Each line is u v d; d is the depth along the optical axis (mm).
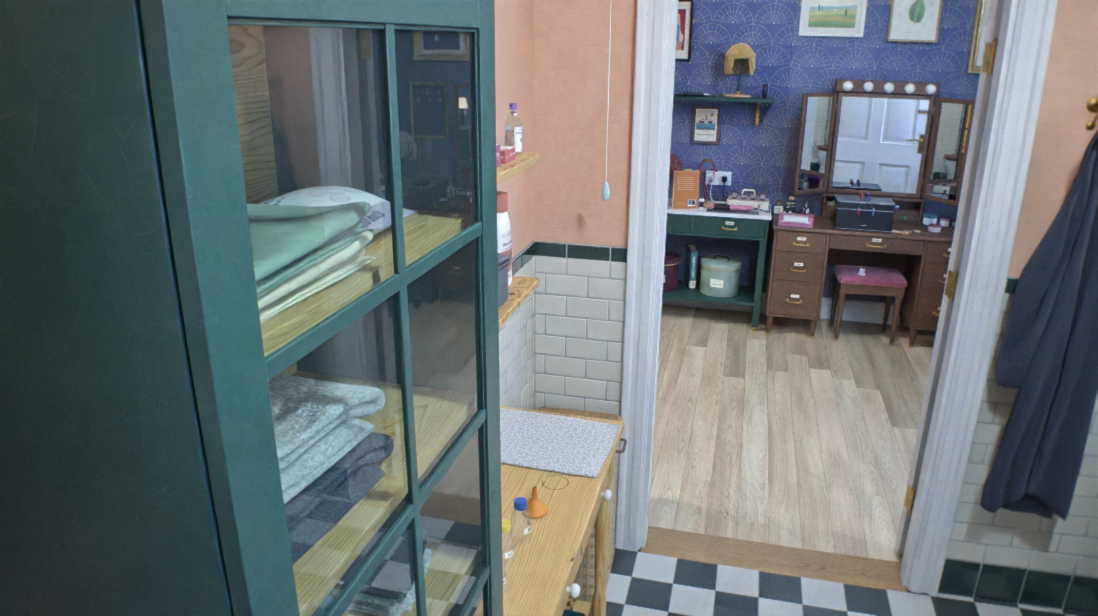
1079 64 2061
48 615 650
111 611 623
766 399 4169
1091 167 2008
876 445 3686
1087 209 2029
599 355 2716
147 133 463
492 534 1201
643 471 2813
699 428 3854
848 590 2691
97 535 596
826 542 2961
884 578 2746
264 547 589
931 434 2544
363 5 663
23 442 585
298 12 569
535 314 2731
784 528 3050
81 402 553
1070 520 2460
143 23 443
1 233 522
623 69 2395
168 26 442
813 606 2615
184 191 472
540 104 2498
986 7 4541
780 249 4885
